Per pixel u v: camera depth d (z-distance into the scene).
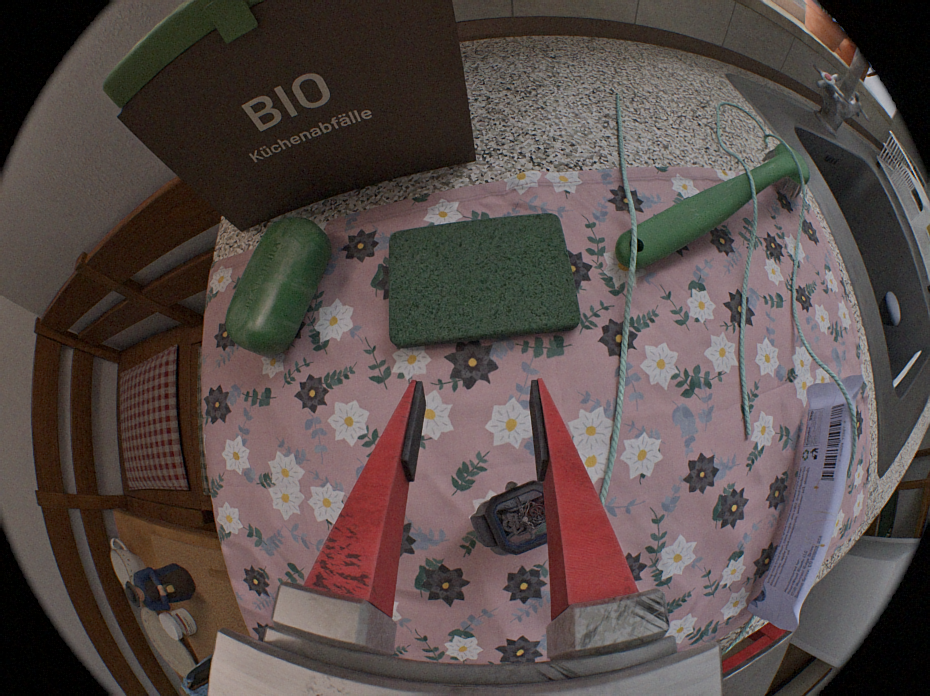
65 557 0.257
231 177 0.174
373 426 0.184
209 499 0.627
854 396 0.099
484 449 0.175
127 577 0.296
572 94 0.231
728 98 0.223
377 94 0.150
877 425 0.128
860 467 0.125
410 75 0.141
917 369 0.120
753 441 0.155
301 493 0.179
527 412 0.177
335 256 0.212
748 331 0.171
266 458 0.186
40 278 0.296
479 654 0.146
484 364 0.186
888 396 0.127
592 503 0.074
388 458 0.090
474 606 0.155
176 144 0.127
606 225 0.197
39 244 0.227
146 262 0.437
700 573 0.141
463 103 0.167
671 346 0.176
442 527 0.168
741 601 0.127
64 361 0.511
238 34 0.080
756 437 0.156
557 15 0.240
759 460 0.152
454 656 0.147
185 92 0.098
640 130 0.215
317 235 0.185
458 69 0.142
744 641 0.683
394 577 0.076
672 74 0.234
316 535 0.172
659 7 0.198
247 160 0.166
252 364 0.202
